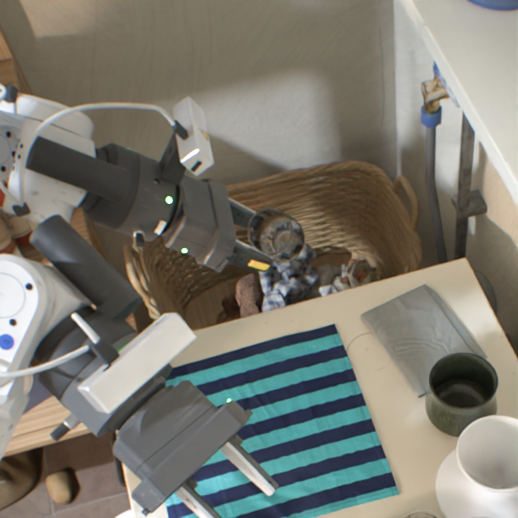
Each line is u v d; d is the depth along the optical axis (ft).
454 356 3.504
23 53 4.536
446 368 3.547
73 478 6.722
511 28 2.515
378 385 3.747
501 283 4.598
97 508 6.590
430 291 3.980
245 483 3.513
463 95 2.386
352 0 4.891
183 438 2.297
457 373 3.616
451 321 3.890
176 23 4.669
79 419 2.287
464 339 3.838
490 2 2.536
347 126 5.637
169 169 2.921
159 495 2.248
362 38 5.120
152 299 4.862
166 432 2.283
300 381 3.759
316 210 5.609
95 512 6.573
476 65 2.434
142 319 6.558
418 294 3.961
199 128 2.845
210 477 3.530
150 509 2.272
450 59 2.450
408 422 3.649
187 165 2.798
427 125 3.885
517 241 4.168
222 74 5.020
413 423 3.646
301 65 5.140
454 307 3.956
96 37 4.591
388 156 5.973
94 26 4.537
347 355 3.827
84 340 2.188
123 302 2.258
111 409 1.981
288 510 3.447
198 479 3.527
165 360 2.046
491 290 4.435
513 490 3.129
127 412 2.254
